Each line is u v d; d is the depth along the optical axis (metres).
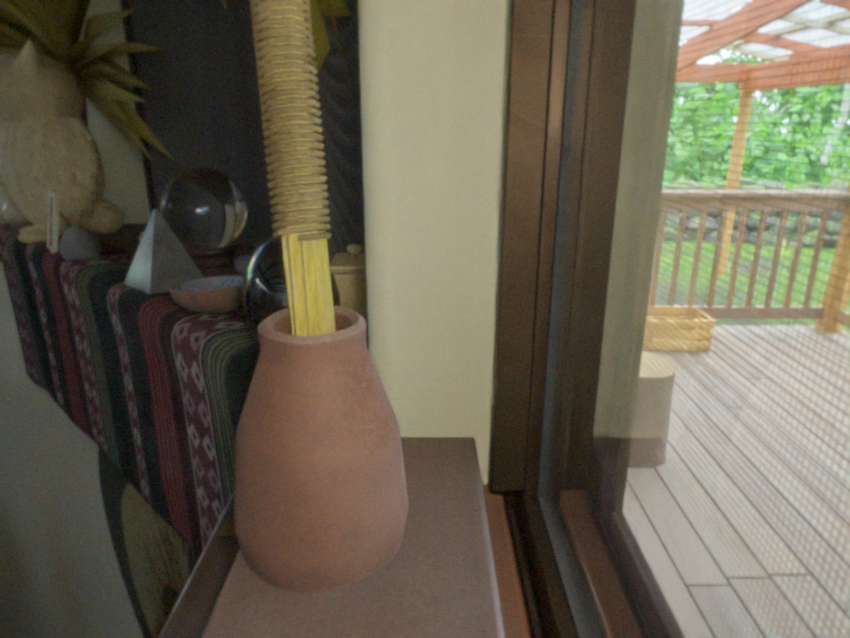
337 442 0.233
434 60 0.306
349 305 0.565
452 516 0.294
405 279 0.342
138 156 1.090
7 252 1.004
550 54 0.269
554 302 0.301
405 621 0.232
